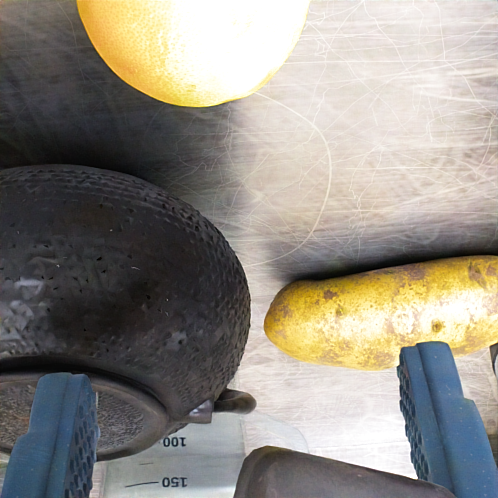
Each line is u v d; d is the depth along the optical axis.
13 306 0.263
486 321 0.360
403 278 0.364
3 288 0.263
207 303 0.284
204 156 0.324
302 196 0.344
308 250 0.372
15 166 0.324
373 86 0.298
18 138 0.312
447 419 0.194
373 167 0.332
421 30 0.279
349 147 0.322
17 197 0.270
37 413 0.207
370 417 0.504
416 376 0.208
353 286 0.367
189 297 0.279
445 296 0.358
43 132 0.310
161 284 0.273
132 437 0.307
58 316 0.264
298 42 0.282
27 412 0.283
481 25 0.277
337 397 0.482
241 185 0.337
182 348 0.281
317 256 0.376
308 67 0.290
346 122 0.312
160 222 0.278
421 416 0.197
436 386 0.203
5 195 0.271
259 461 0.089
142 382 0.282
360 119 0.311
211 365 0.294
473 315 0.359
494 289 0.358
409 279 0.363
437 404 0.198
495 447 0.528
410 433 0.210
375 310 0.362
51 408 0.208
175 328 0.277
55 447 0.198
